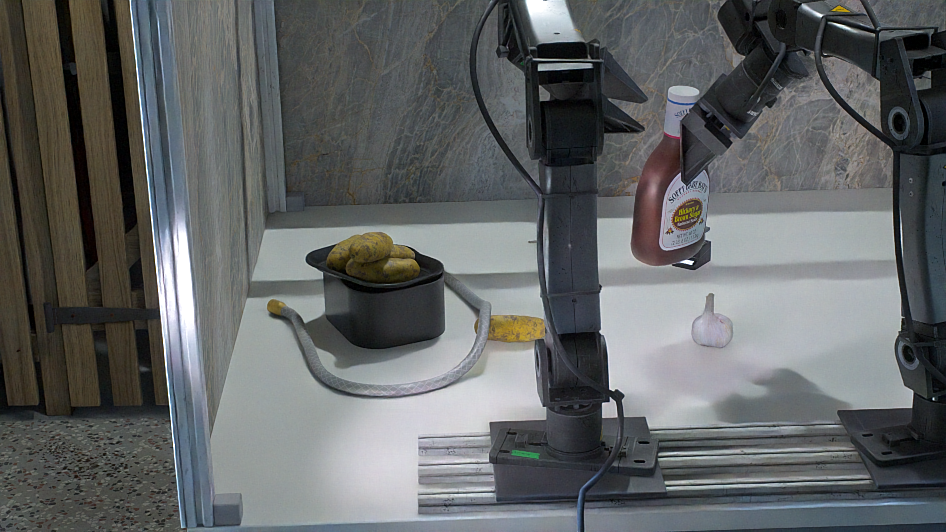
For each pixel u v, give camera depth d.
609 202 2.859
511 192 2.880
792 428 1.997
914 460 1.894
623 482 1.868
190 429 1.813
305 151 2.844
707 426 2.007
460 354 2.274
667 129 2.173
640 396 2.136
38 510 3.536
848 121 2.852
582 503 1.806
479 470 1.926
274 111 2.787
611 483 1.866
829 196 2.860
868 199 2.840
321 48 2.781
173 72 1.667
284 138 2.835
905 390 2.135
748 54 2.142
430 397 2.148
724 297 2.443
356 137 2.837
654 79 2.816
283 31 2.769
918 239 1.866
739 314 2.382
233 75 2.412
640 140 2.853
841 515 1.866
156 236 1.726
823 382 2.163
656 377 2.189
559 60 1.800
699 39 2.793
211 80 2.172
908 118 1.826
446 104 2.821
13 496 3.597
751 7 2.096
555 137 1.818
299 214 2.839
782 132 2.856
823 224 2.728
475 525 1.858
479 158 2.857
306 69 2.793
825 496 1.871
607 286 2.495
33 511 3.533
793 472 1.936
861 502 1.867
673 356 2.251
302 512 1.875
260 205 2.720
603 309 2.411
